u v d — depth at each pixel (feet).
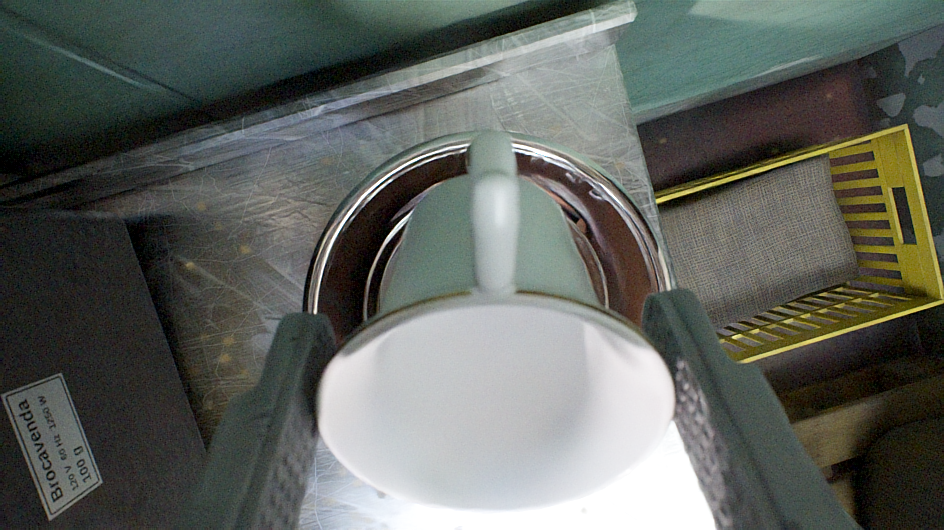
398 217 0.933
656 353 0.336
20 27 0.537
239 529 0.282
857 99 3.677
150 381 0.854
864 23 2.162
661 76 1.975
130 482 0.746
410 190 0.900
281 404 0.348
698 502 1.052
